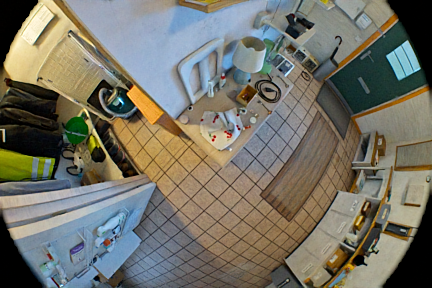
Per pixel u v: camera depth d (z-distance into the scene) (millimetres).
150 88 381
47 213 146
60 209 233
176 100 582
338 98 1459
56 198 240
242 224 1258
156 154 1362
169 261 1178
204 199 1301
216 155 688
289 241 1202
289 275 855
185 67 406
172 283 1103
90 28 91
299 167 1327
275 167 1337
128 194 802
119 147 1251
